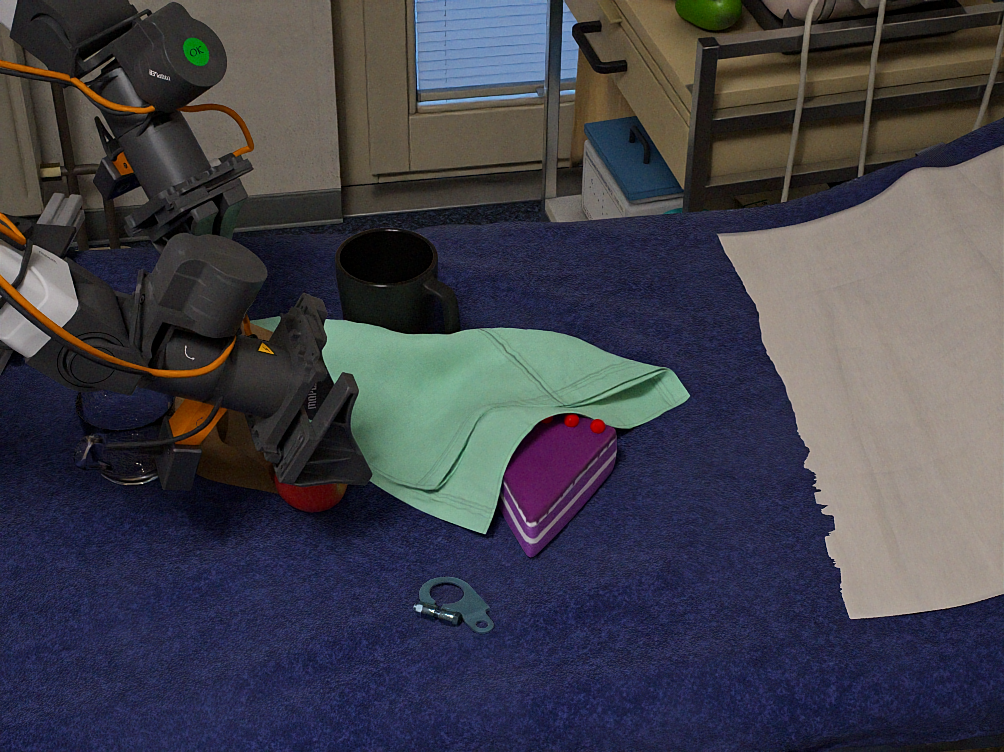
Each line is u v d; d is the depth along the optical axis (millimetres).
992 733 1390
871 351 1673
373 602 1432
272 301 1746
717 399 1636
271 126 2883
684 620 1421
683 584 1451
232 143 2890
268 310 1735
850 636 1409
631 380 1608
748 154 2122
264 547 1477
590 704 1355
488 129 3051
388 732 1334
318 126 2898
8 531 1486
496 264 1795
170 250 1268
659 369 1628
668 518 1513
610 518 1513
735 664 1382
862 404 1621
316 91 2858
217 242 1290
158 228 1449
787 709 1366
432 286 1602
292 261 1798
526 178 3114
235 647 1392
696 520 1505
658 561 1468
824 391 1640
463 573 1459
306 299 1386
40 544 1477
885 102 2101
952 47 2147
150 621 1414
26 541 1478
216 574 1449
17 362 1668
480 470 1502
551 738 1350
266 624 1413
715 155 2110
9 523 1495
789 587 1450
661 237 1839
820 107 2081
